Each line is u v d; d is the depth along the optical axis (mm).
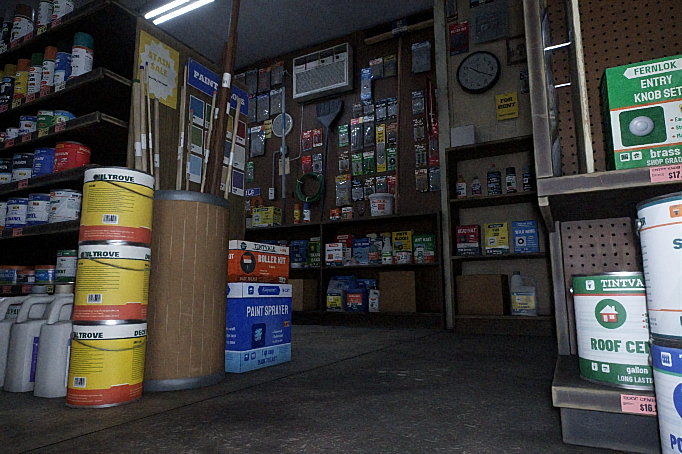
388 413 943
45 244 1812
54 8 1632
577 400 722
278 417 916
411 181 3759
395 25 3953
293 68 4376
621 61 1167
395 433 807
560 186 795
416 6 3883
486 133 3286
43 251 1964
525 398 1074
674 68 760
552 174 804
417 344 2253
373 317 3488
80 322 1030
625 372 723
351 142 4094
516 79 3235
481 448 726
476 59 3363
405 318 3363
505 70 3283
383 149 3917
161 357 1187
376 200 3605
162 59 1585
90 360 1013
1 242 1739
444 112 3448
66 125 1430
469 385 1230
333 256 3741
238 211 1892
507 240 2920
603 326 753
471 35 3445
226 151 1852
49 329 1135
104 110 1664
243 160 1947
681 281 548
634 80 784
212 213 1313
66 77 1564
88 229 1063
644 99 773
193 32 4252
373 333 2910
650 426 696
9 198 1588
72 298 1197
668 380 560
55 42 1665
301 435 797
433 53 3823
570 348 1147
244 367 1460
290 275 4216
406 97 3889
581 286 800
